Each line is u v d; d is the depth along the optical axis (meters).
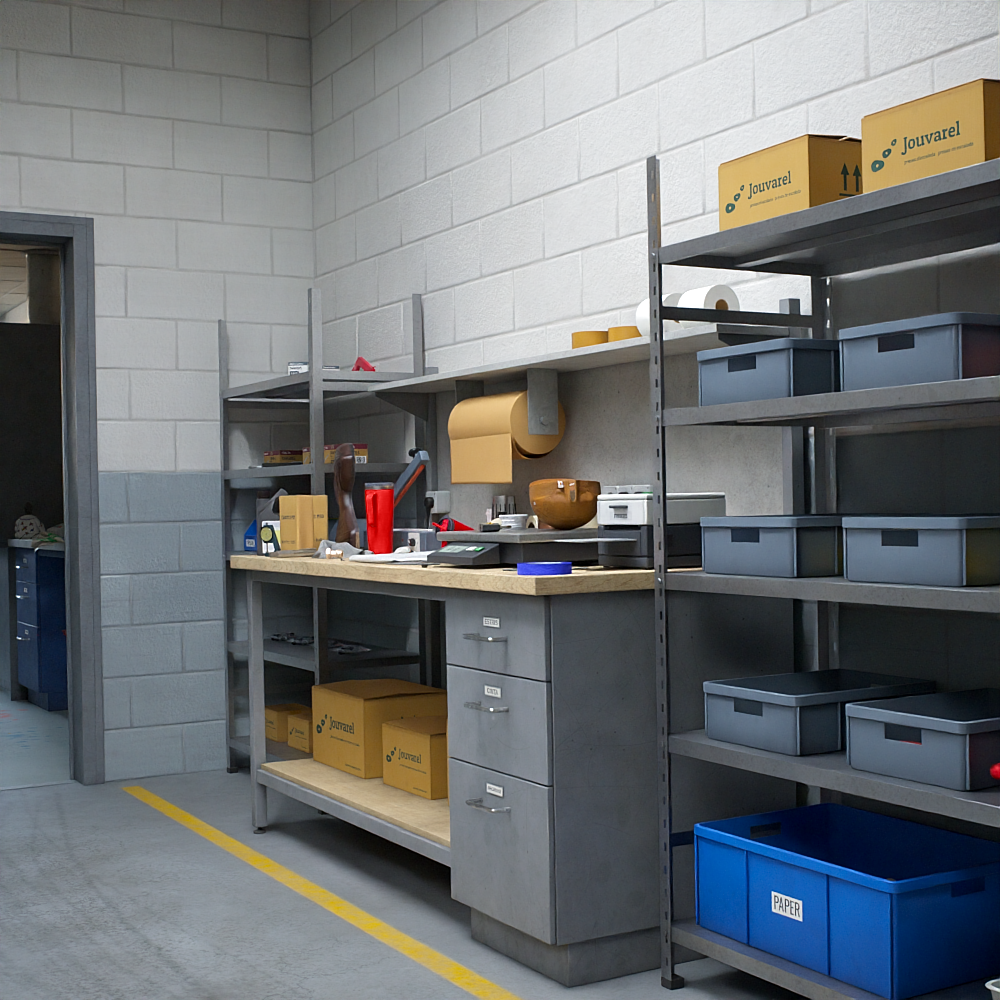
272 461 5.814
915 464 3.218
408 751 4.220
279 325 6.036
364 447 5.280
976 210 2.685
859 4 3.337
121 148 5.710
